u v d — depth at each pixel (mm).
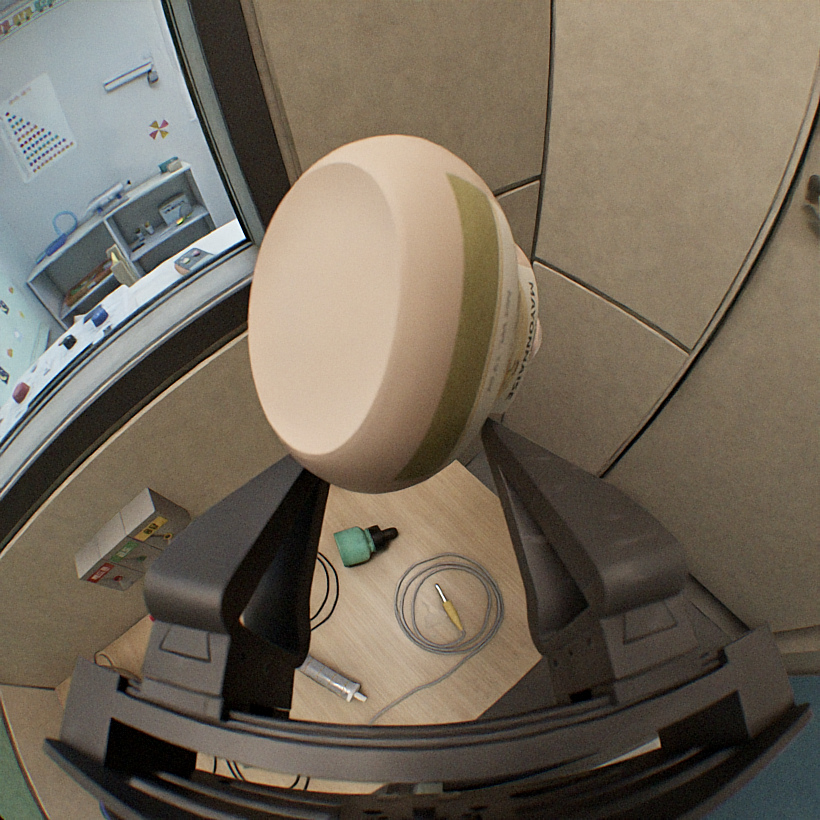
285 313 70
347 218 60
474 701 341
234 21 121
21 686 225
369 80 216
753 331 370
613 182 373
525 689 707
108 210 1308
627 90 264
